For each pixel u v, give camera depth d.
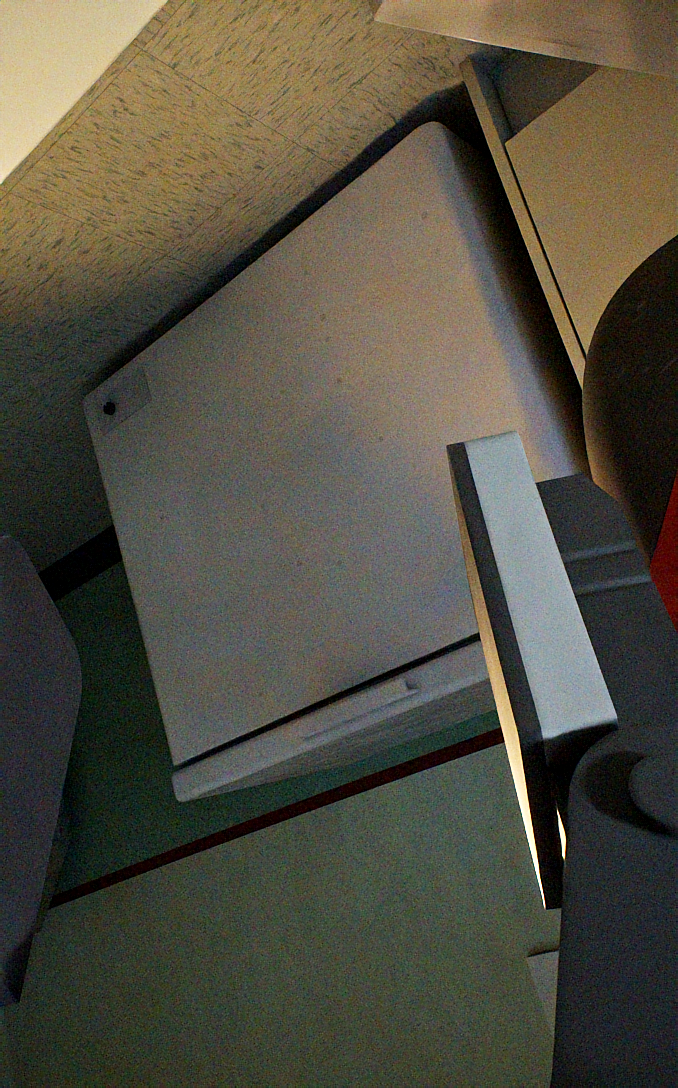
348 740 1.685
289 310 1.695
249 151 1.554
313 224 1.670
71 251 1.650
